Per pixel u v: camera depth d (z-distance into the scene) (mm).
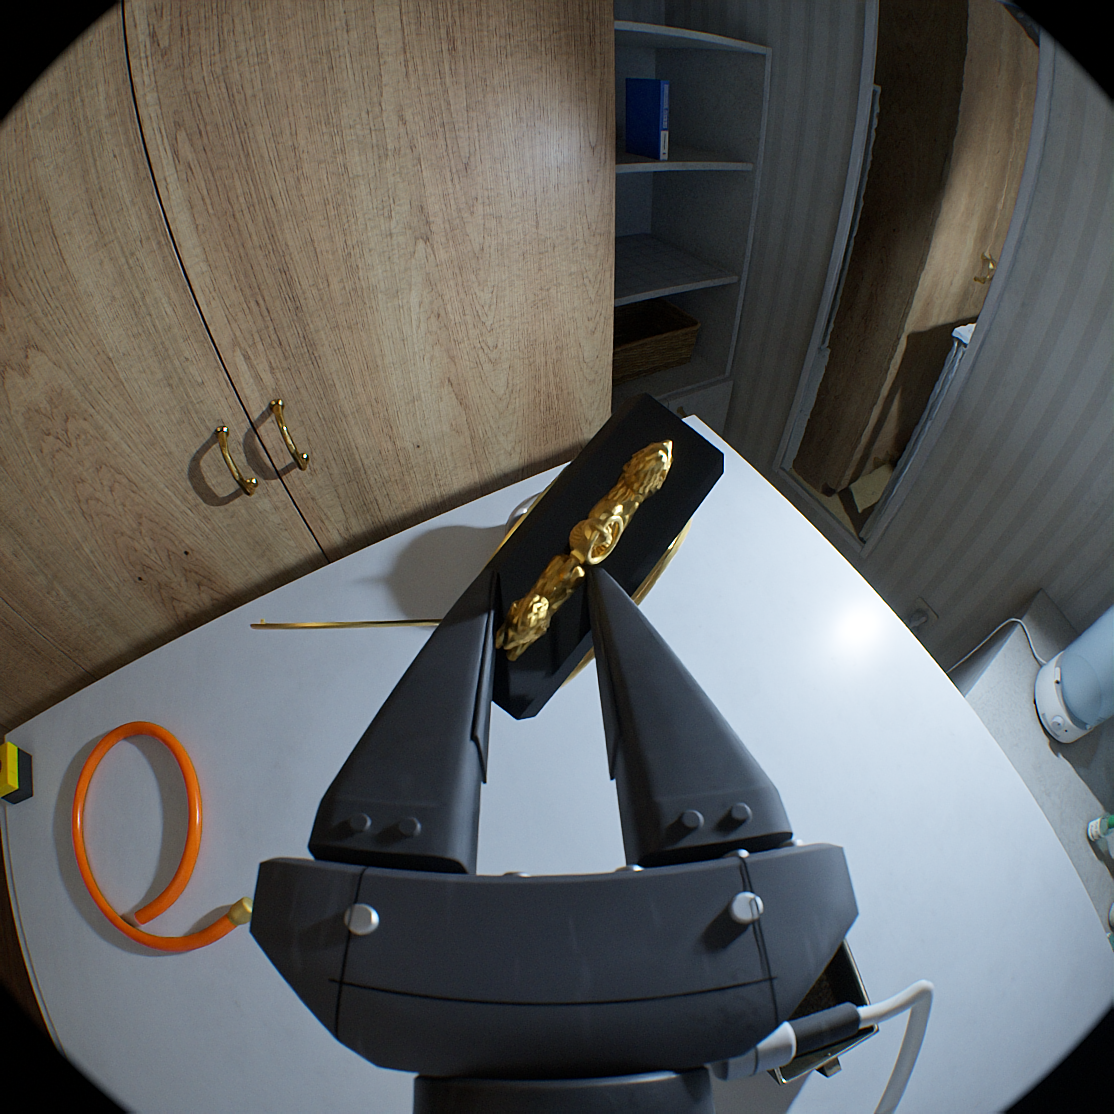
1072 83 182
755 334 1181
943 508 881
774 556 586
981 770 399
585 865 393
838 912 66
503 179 508
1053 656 604
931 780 405
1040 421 596
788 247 944
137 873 347
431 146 437
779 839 90
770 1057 52
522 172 511
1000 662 615
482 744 121
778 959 60
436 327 621
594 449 196
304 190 406
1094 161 252
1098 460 504
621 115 959
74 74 130
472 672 134
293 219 424
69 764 411
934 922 312
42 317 301
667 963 62
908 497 962
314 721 477
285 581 784
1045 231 418
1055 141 295
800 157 770
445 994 56
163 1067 196
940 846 360
